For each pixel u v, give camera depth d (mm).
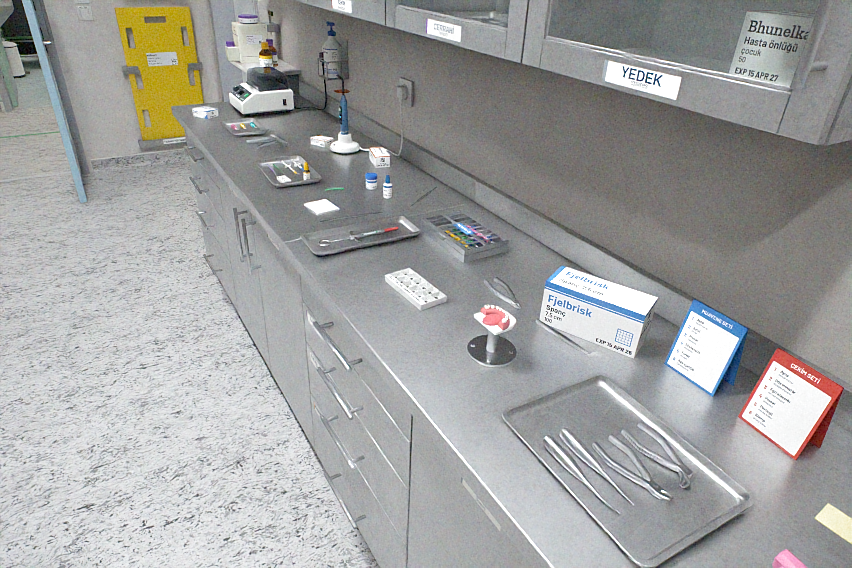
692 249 1148
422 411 952
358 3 1425
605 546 748
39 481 1873
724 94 685
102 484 1872
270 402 2232
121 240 3345
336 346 1399
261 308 2065
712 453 896
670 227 1180
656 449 896
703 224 1114
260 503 1833
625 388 994
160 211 3713
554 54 904
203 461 1970
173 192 3991
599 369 1064
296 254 1404
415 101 1933
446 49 1710
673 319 1201
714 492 828
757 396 940
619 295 1103
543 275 1362
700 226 1120
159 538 1714
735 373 1020
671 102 748
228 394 2262
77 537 1706
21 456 1958
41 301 2770
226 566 1646
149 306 2769
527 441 878
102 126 4152
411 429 1116
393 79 2027
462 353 1090
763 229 1015
